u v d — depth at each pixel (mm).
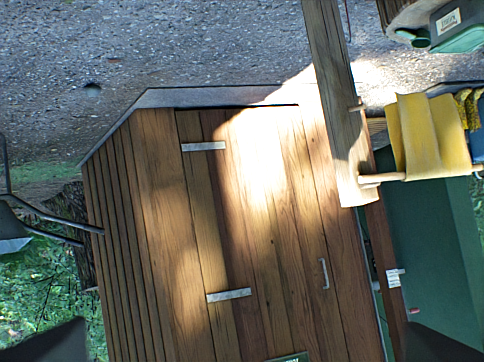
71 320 104
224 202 3852
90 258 5625
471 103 4769
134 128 3790
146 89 3482
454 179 4910
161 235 3652
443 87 4537
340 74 2274
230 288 3748
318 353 3905
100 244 4605
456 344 95
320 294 3992
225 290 3742
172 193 3729
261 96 3956
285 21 2946
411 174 2210
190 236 3721
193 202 3771
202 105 3921
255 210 3926
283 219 3992
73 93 3364
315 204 4108
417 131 2258
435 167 2256
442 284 5268
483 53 3958
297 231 4008
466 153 2324
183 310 3616
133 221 3922
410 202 5505
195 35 2917
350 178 2211
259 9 2772
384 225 4238
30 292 7548
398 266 5715
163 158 3750
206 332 3645
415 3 1778
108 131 4117
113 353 4530
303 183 4103
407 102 2269
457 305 5150
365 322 4083
